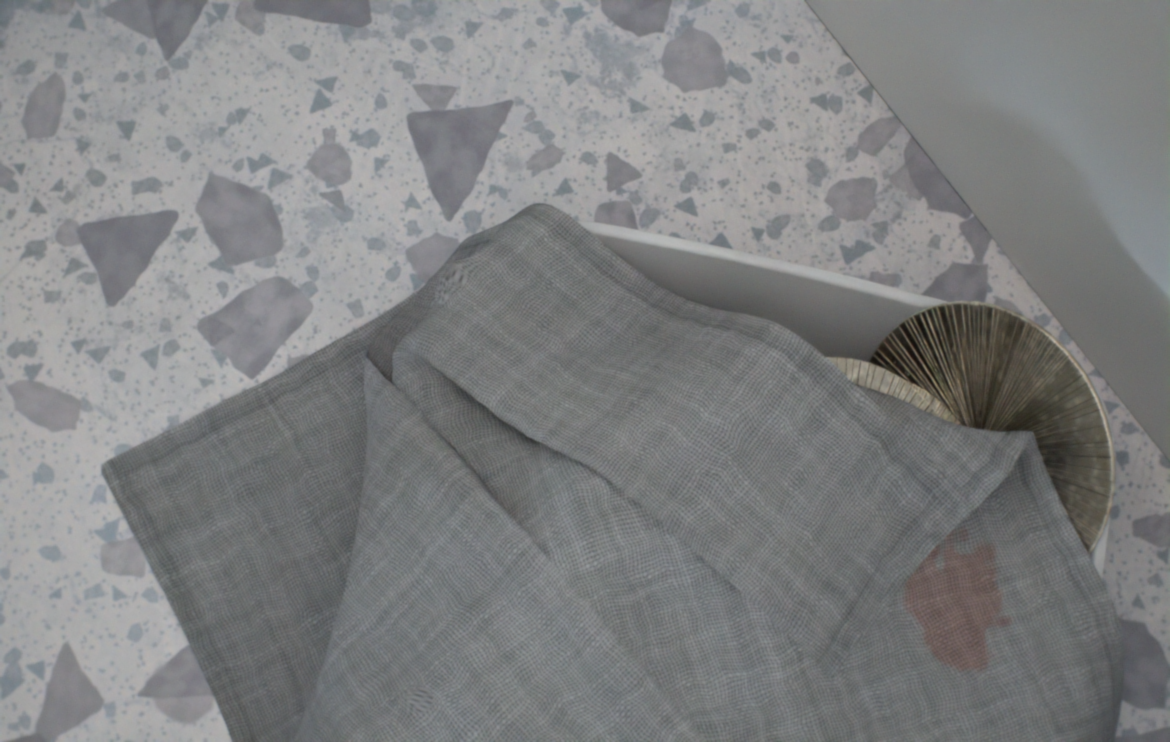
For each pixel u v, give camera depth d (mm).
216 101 1028
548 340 920
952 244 1019
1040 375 911
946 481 896
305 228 1013
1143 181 880
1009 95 933
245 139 1023
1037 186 956
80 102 1026
